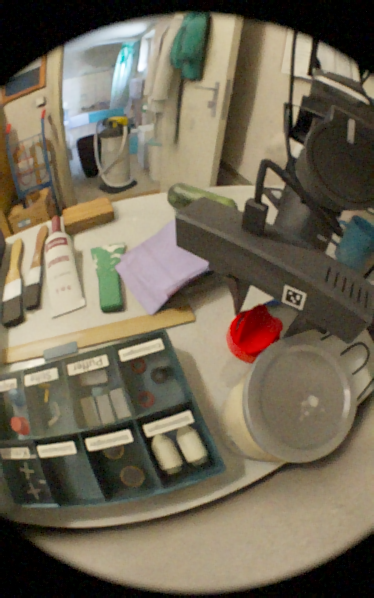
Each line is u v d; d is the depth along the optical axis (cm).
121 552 9.2
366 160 8.4
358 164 8.8
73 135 272.0
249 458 19.2
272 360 16.4
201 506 19.8
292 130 15.5
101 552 8.8
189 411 20.0
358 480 8.8
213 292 33.0
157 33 111.3
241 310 31.7
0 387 17.7
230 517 13.8
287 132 13.6
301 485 14.2
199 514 17.0
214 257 13.6
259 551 6.5
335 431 13.3
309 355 17.2
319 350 17.2
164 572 5.9
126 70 207.4
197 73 70.4
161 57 65.7
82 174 219.0
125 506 16.2
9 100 59.1
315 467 16.6
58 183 139.8
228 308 31.7
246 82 73.0
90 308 29.6
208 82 72.6
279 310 32.4
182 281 28.8
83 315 28.9
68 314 28.7
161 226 40.4
